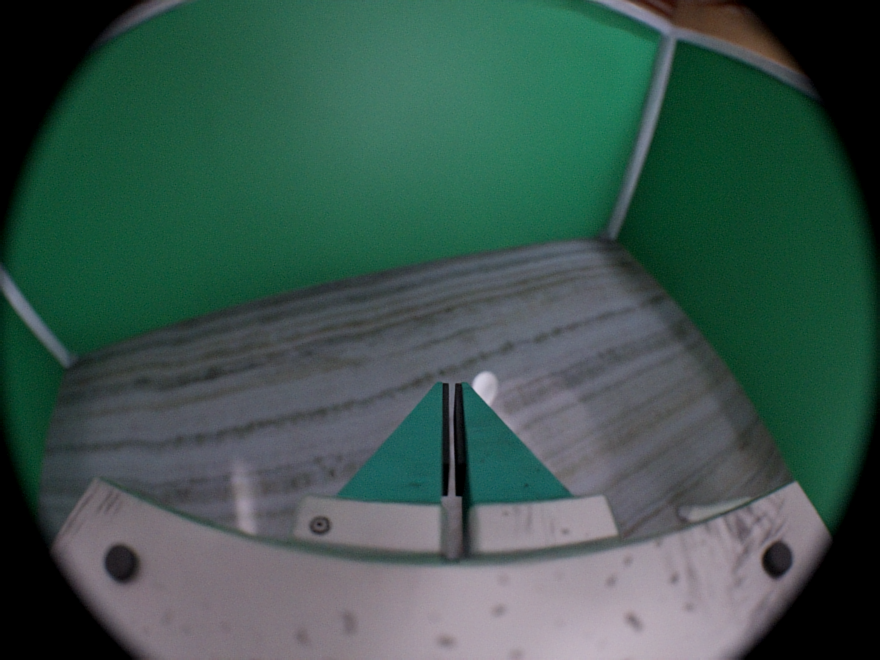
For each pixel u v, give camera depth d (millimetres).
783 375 497
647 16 436
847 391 311
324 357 679
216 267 669
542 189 821
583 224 967
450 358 688
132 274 569
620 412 608
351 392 628
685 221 723
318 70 451
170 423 543
